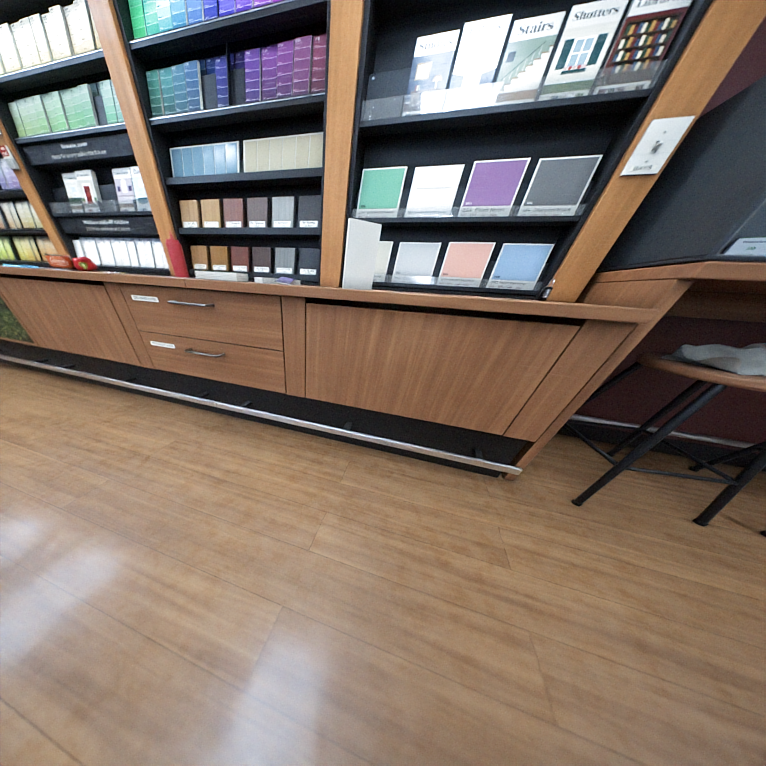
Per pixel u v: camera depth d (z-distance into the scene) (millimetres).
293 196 855
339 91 645
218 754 342
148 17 710
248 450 955
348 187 764
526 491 838
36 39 820
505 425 730
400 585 551
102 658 421
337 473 866
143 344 1038
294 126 787
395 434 925
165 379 1180
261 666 423
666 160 551
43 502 693
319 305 698
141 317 948
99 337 1104
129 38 733
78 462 843
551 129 636
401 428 899
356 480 840
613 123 602
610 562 627
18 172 1079
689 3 475
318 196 832
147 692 389
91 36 768
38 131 986
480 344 624
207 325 868
